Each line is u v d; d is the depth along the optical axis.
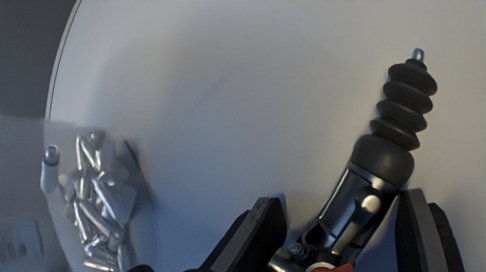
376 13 0.060
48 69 0.526
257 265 0.054
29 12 0.328
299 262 0.051
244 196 0.090
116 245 0.134
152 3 0.135
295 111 0.079
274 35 0.083
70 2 0.479
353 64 0.067
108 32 0.182
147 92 0.127
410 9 0.051
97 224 0.116
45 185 0.075
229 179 0.094
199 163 0.103
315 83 0.075
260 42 0.086
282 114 0.082
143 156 0.129
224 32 0.096
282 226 0.073
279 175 0.082
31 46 0.410
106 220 0.122
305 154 0.077
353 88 0.068
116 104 0.153
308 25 0.075
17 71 0.389
